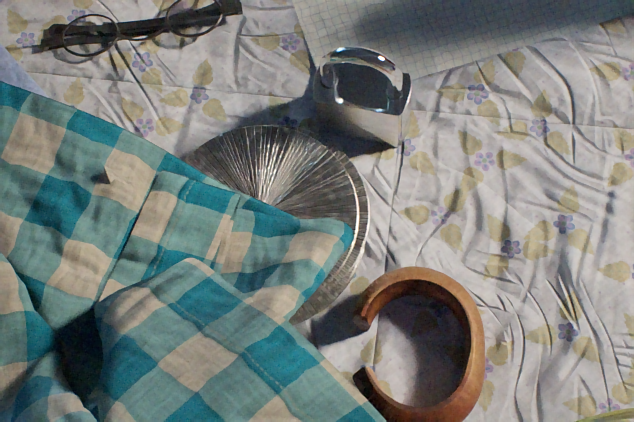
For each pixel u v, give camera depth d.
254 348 0.578
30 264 0.637
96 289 0.648
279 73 0.720
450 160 0.699
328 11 0.729
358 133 0.697
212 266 0.660
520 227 0.685
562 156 0.695
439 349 0.668
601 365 0.660
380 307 0.663
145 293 0.612
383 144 0.703
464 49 0.718
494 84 0.711
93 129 0.655
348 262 0.669
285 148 0.688
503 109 0.706
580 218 0.684
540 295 0.673
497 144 0.700
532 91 0.708
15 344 0.629
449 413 0.634
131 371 0.581
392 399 0.635
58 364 0.627
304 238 0.652
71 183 0.646
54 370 0.622
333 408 0.576
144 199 0.657
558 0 0.724
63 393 0.593
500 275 0.678
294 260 0.636
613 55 0.712
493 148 0.699
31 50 0.733
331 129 0.700
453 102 0.709
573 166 0.693
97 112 0.719
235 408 0.564
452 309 0.661
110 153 0.652
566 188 0.690
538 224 0.685
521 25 0.720
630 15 0.719
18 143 0.654
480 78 0.712
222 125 0.712
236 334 0.584
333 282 0.667
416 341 0.670
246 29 0.729
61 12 0.739
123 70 0.726
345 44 0.723
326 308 0.678
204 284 0.612
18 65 0.669
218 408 0.563
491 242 0.683
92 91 0.723
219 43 0.727
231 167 0.686
